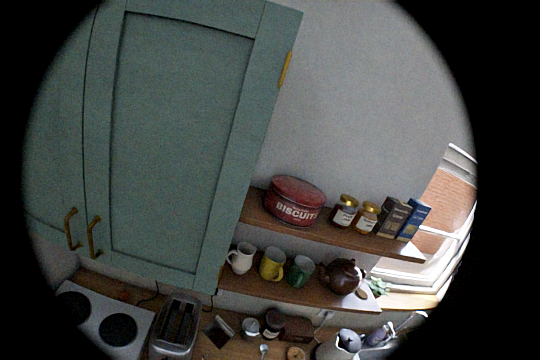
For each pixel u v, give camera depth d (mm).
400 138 639
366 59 556
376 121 623
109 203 413
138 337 684
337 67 570
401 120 617
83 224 437
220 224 418
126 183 399
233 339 856
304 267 743
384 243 604
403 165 675
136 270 484
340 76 579
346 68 569
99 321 677
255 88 318
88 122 345
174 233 442
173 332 656
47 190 416
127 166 385
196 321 721
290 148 669
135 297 897
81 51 297
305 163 686
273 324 852
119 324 694
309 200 531
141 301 887
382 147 654
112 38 291
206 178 389
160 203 414
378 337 919
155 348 591
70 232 450
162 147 368
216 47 303
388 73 566
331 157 675
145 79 324
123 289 911
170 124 352
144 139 363
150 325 746
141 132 359
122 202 417
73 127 350
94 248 464
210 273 474
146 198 411
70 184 397
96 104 333
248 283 668
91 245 415
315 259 847
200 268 469
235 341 850
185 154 372
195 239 446
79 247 467
